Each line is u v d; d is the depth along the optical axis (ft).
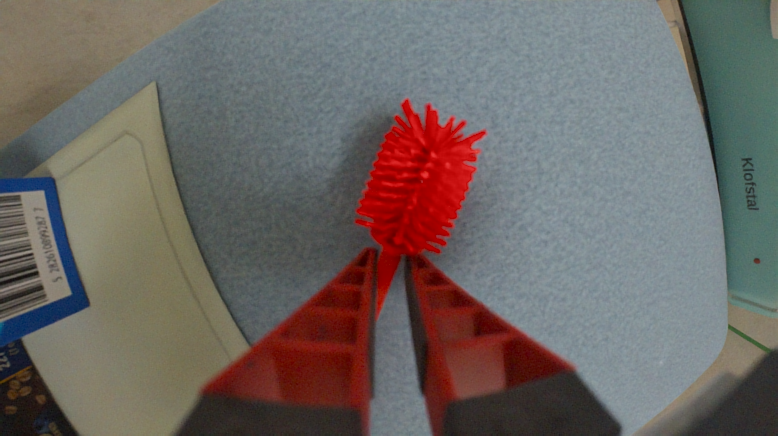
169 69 0.281
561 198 0.343
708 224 0.385
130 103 0.262
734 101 0.378
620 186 0.357
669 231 0.368
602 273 0.344
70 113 0.242
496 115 0.339
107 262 0.236
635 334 0.347
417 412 0.292
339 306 0.182
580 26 0.368
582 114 0.356
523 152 0.340
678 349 0.361
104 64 0.502
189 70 0.287
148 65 0.275
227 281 0.275
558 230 0.339
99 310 0.223
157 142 0.267
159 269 0.253
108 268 0.235
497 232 0.328
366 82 0.321
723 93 0.400
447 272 0.316
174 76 0.282
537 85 0.349
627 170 0.361
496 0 0.352
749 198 0.362
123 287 0.237
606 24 0.377
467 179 0.259
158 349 0.237
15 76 0.312
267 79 0.304
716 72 0.408
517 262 0.329
